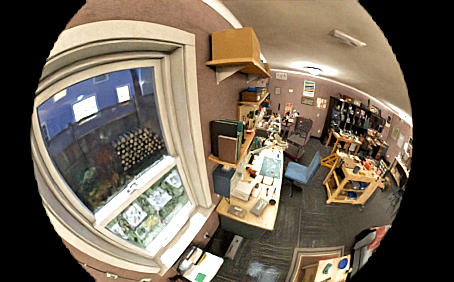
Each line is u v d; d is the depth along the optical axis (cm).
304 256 70.2
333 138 320.8
